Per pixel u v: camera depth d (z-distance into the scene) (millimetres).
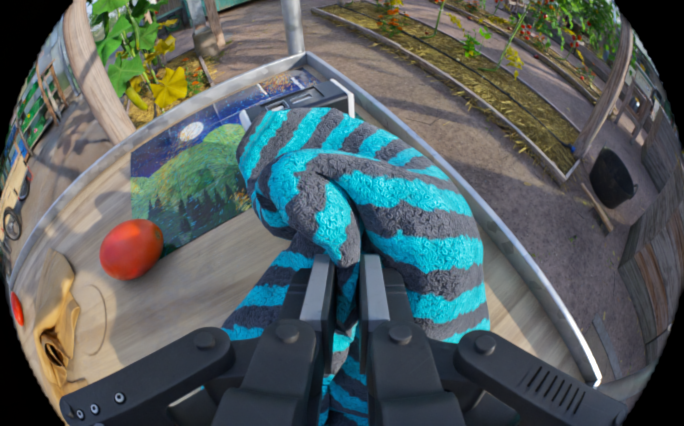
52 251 191
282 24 1937
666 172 797
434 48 1499
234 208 216
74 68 267
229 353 51
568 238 855
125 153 266
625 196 772
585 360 124
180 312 172
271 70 316
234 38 1854
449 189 101
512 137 1069
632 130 1413
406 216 85
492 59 1473
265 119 133
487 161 1056
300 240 106
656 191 1001
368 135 140
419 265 87
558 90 1485
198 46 1530
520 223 900
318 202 81
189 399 52
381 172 84
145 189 232
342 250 83
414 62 1454
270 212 107
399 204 84
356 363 99
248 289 183
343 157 84
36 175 1283
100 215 219
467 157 1065
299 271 92
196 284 184
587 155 1115
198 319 170
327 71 300
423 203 86
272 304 104
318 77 314
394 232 86
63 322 148
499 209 933
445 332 90
